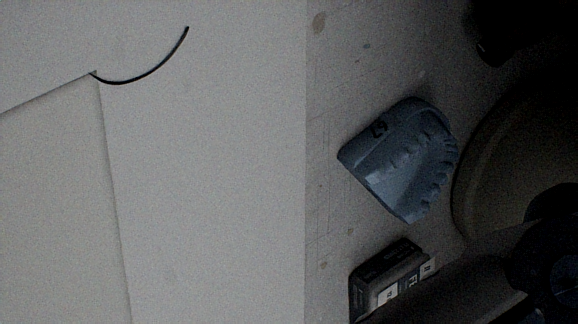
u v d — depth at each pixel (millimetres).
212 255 605
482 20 659
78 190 528
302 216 636
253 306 644
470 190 713
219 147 573
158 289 590
